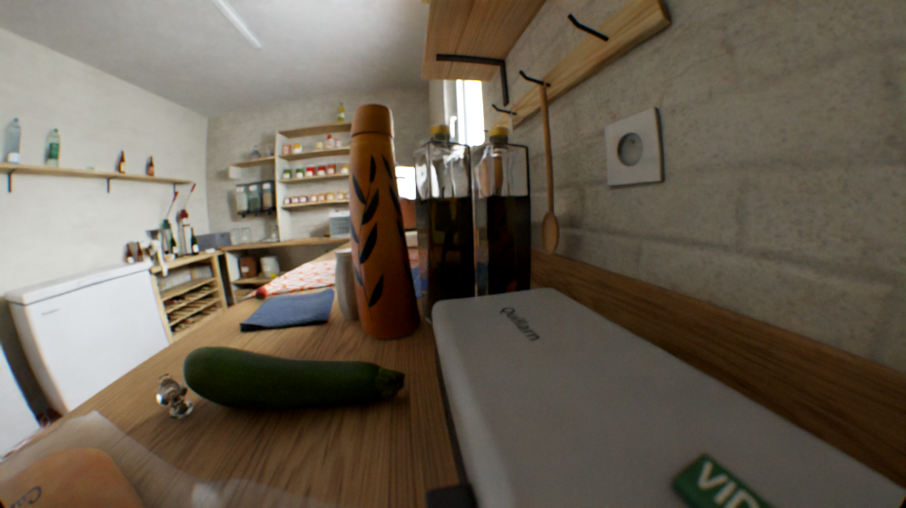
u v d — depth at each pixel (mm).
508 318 150
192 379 114
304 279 528
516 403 77
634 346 99
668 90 163
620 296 246
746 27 71
